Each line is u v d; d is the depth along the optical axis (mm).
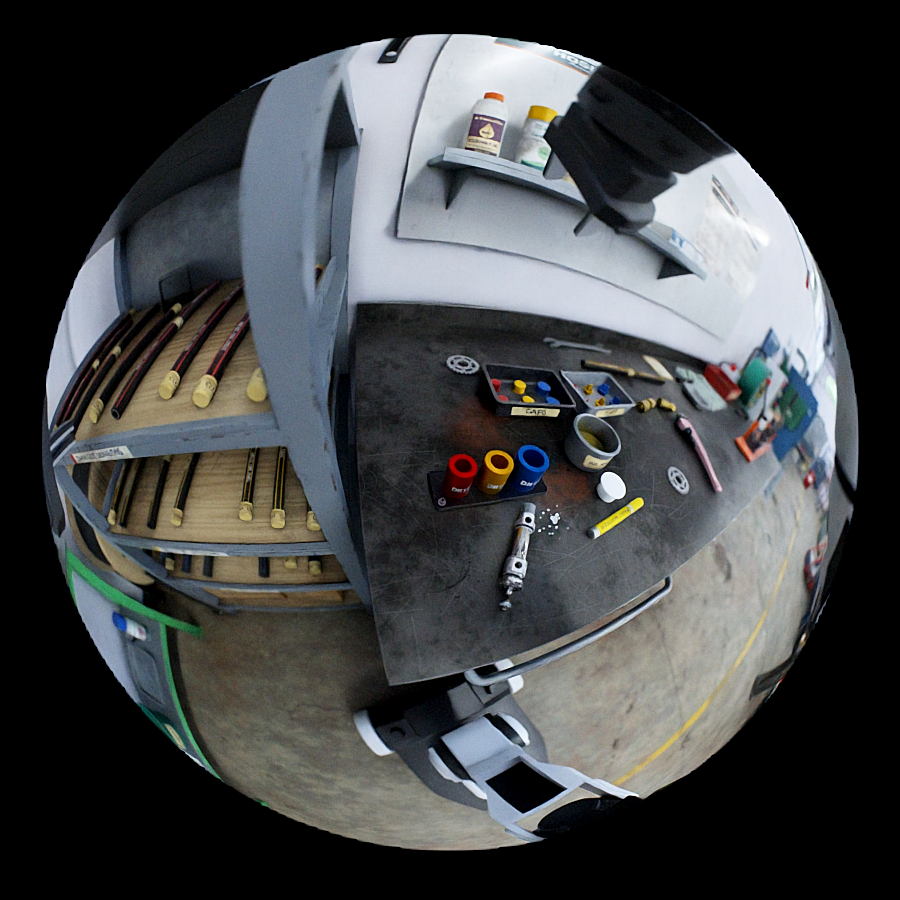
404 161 381
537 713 766
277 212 96
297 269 126
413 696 741
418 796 426
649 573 340
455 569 317
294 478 483
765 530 1622
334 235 437
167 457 411
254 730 475
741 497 503
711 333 956
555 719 741
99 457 138
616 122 53
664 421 632
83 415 138
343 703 708
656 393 730
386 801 375
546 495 411
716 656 838
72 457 102
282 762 399
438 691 696
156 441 169
